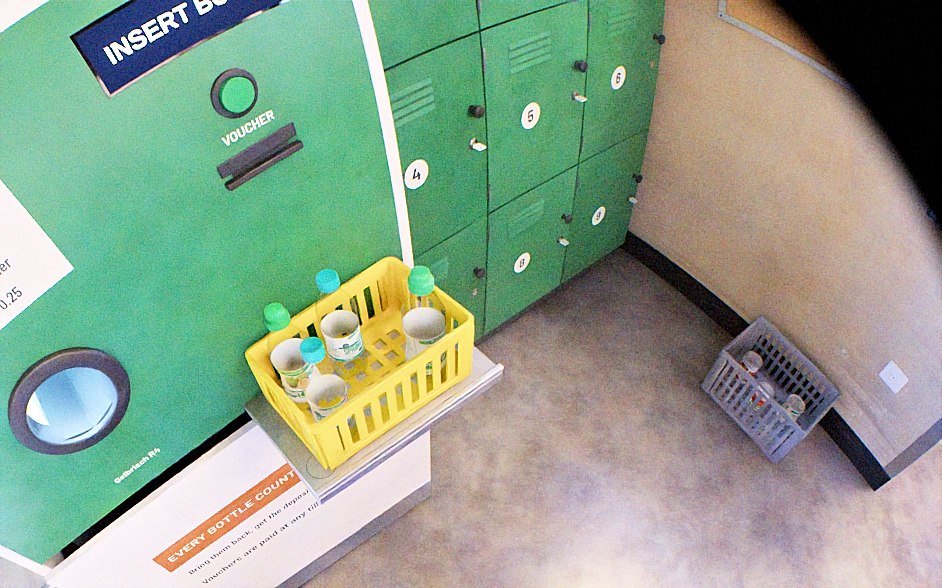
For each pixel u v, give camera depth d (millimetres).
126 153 488
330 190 630
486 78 799
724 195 996
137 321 694
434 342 711
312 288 776
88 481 918
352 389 855
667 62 811
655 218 1340
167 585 1321
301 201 631
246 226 635
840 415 1026
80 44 364
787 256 914
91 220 541
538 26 689
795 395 1128
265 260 695
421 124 874
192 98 458
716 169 955
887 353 726
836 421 1054
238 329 787
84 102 420
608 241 1451
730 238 1088
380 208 686
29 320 615
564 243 1343
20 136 423
